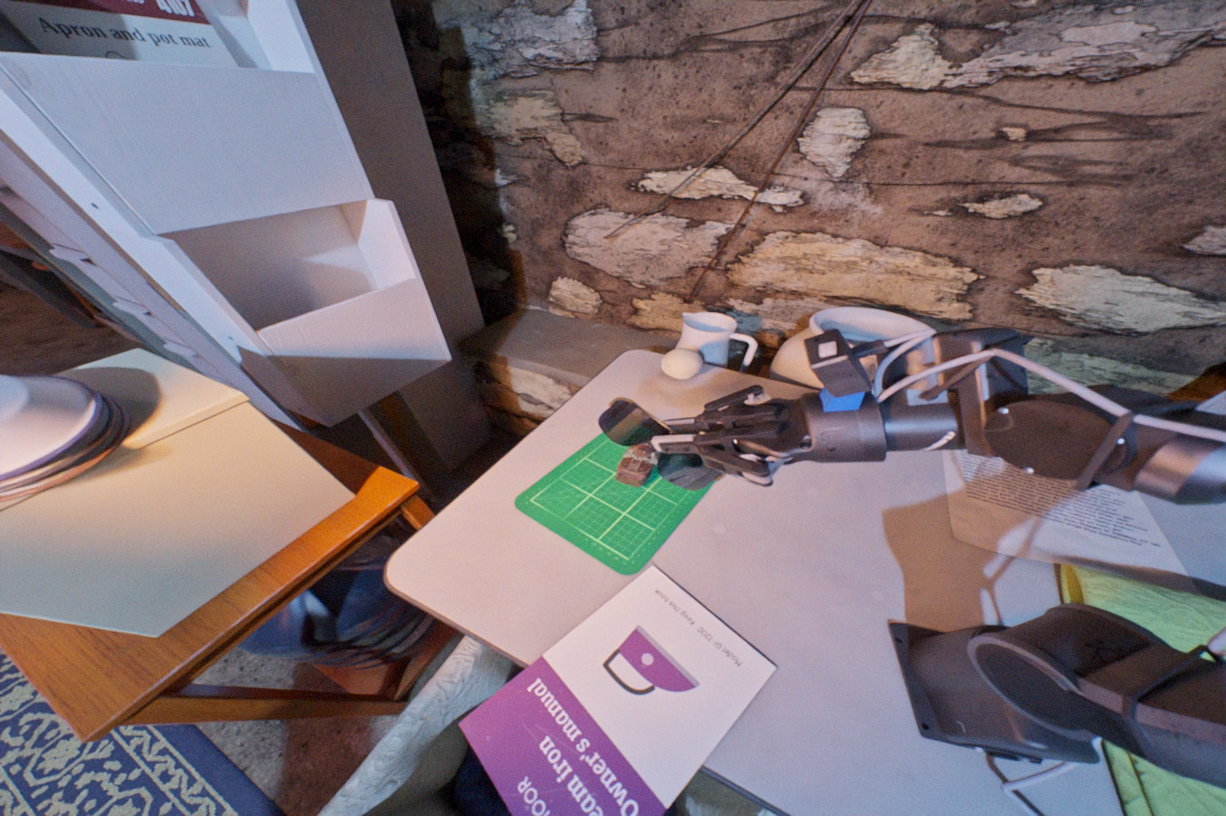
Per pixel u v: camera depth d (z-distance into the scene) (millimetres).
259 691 489
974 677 277
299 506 451
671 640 349
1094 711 207
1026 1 496
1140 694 199
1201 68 477
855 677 331
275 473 410
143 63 340
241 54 433
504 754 287
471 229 1156
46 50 327
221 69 379
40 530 279
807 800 271
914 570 408
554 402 1115
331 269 620
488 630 357
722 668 332
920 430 269
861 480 507
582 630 355
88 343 2064
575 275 1128
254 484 396
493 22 743
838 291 829
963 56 549
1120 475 189
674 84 701
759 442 314
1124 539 441
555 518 452
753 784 278
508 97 822
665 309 1055
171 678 358
